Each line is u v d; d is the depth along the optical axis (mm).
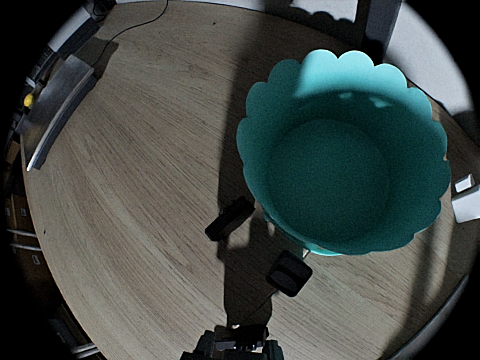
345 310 216
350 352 195
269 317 231
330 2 264
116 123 356
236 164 290
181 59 371
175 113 332
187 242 273
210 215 277
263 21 370
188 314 246
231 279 252
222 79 335
